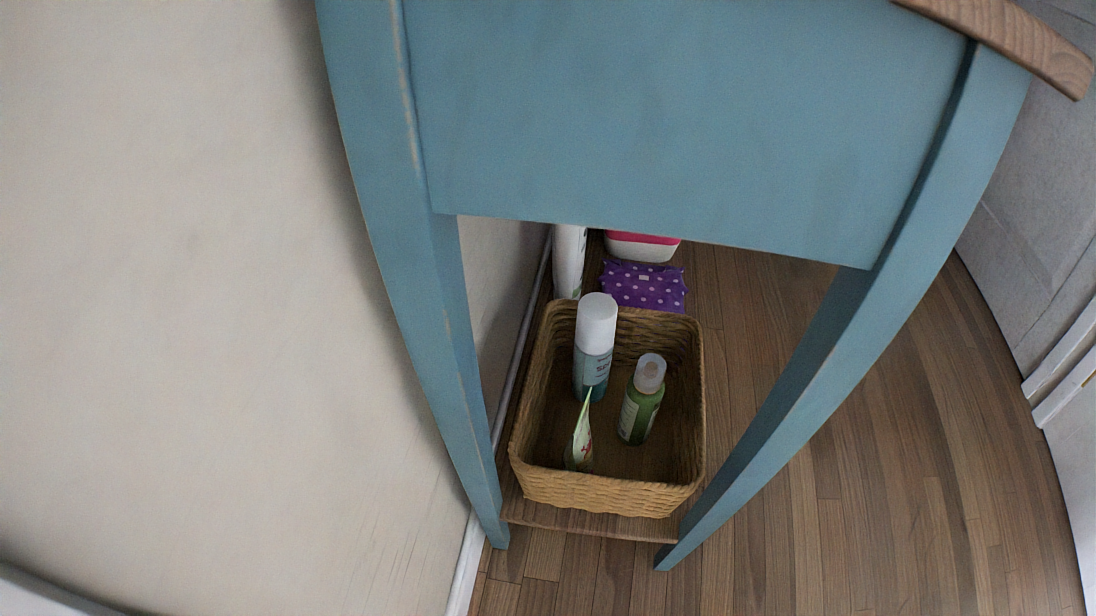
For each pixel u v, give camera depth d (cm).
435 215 22.4
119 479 10.0
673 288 82.3
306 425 22.9
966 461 74.6
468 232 48.9
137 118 9.6
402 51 15.6
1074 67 7.6
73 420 8.2
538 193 20.3
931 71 12.4
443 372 31.0
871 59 13.0
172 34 9.8
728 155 17.4
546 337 62.9
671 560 59.9
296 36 16.6
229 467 16.4
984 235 111.3
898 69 12.8
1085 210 63.5
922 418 83.4
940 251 17.5
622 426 59.6
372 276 29.3
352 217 25.6
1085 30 48.2
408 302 26.2
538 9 14.3
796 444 31.6
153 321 12.0
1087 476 54.7
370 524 31.4
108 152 8.8
